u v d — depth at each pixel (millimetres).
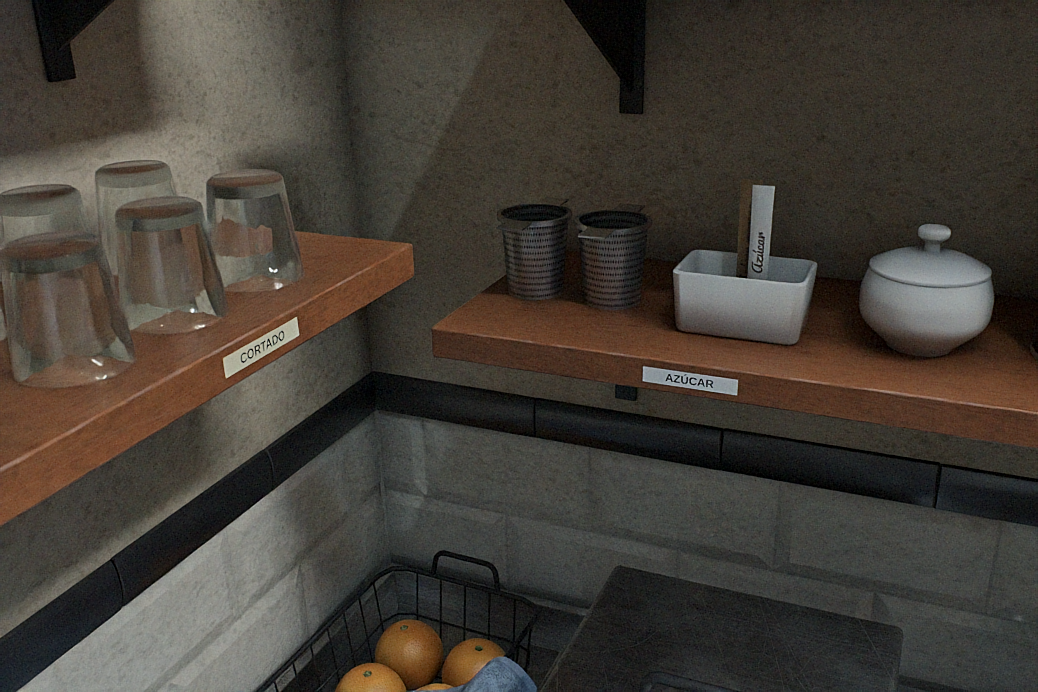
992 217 836
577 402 1058
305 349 1023
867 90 838
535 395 1075
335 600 1142
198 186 847
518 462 1115
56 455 464
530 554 1156
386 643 1073
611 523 1095
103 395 505
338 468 1110
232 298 637
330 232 1036
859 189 869
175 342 570
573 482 1096
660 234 955
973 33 793
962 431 671
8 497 443
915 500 944
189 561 904
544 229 836
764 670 848
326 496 1095
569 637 1145
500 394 1088
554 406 1065
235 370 574
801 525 1007
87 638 803
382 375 1141
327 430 1066
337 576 1139
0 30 657
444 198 1032
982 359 727
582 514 1109
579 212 979
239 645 986
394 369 1137
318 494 1080
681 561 1081
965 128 820
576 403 1059
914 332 709
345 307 672
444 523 1189
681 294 772
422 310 1093
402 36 986
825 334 778
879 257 742
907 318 708
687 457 1022
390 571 1127
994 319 800
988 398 668
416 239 1063
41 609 752
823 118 860
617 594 949
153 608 866
